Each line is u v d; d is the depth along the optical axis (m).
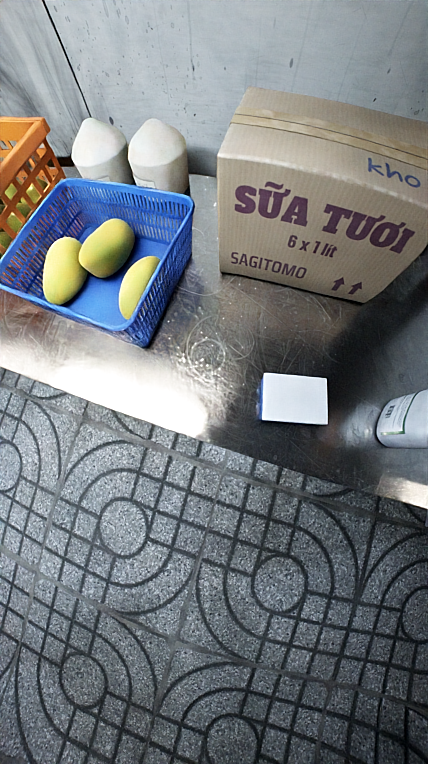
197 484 0.501
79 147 0.345
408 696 0.384
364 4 0.222
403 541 0.459
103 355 0.367
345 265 0.306
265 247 0.317
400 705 0.381
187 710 0.392
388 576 0.444
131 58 0.306
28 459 0.518
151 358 0.364
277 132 0.218
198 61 0.294
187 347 0.366
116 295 0.388
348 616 0.429
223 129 0.391
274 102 0.236
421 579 0.437
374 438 0.329
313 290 0.377
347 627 0.424
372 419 0.335
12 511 0.491
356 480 0.317
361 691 0.390
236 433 0.336
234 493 0.495
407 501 0.307
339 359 0.356
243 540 0.473
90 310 0.383
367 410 0.338
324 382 0.317
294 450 0.328
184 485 0.501
